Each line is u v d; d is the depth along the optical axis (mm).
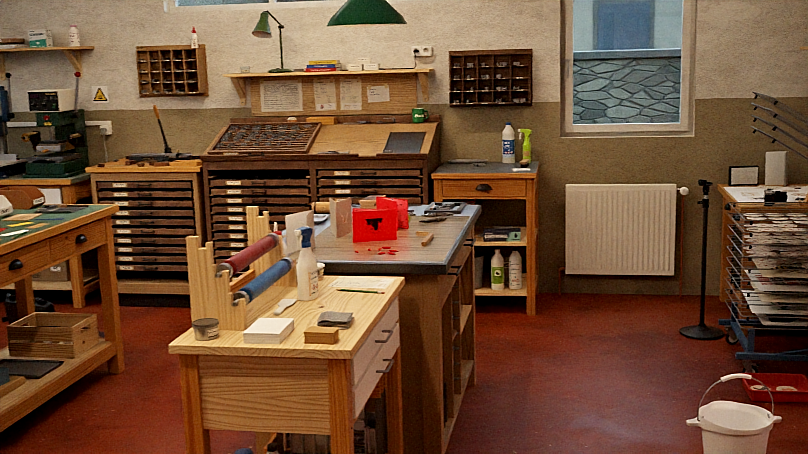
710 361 4985
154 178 6185
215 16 6516
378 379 3009
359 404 2745
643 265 6229
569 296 6346
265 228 3278
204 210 6277
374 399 3590
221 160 6066
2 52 6833
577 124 6273
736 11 5914
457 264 4045
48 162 6378
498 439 4079
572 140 6241
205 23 6538
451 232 3966
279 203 6293
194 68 6602
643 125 6191
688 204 6185
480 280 6065
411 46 6315
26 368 4628
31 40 6647
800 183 6036
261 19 6112
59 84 6816
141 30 6630
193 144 6718
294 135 6224
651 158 6172
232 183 6098
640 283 6336
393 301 3266
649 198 6141
